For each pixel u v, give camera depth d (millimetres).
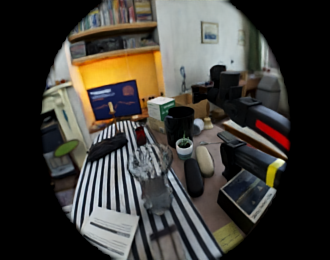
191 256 198
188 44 2039
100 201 330
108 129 800
